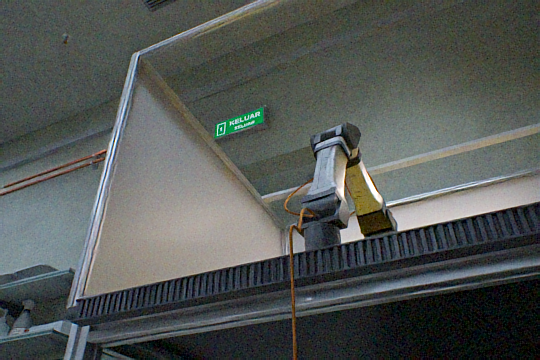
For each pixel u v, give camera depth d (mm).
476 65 2295
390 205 1977
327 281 685
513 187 1806
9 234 3306
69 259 2865
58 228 3088
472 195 1861
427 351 1062
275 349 1048
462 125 2143
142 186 1222
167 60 3386
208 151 1640
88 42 3257
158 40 3243
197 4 3014
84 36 3216
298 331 945
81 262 951
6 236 3309
